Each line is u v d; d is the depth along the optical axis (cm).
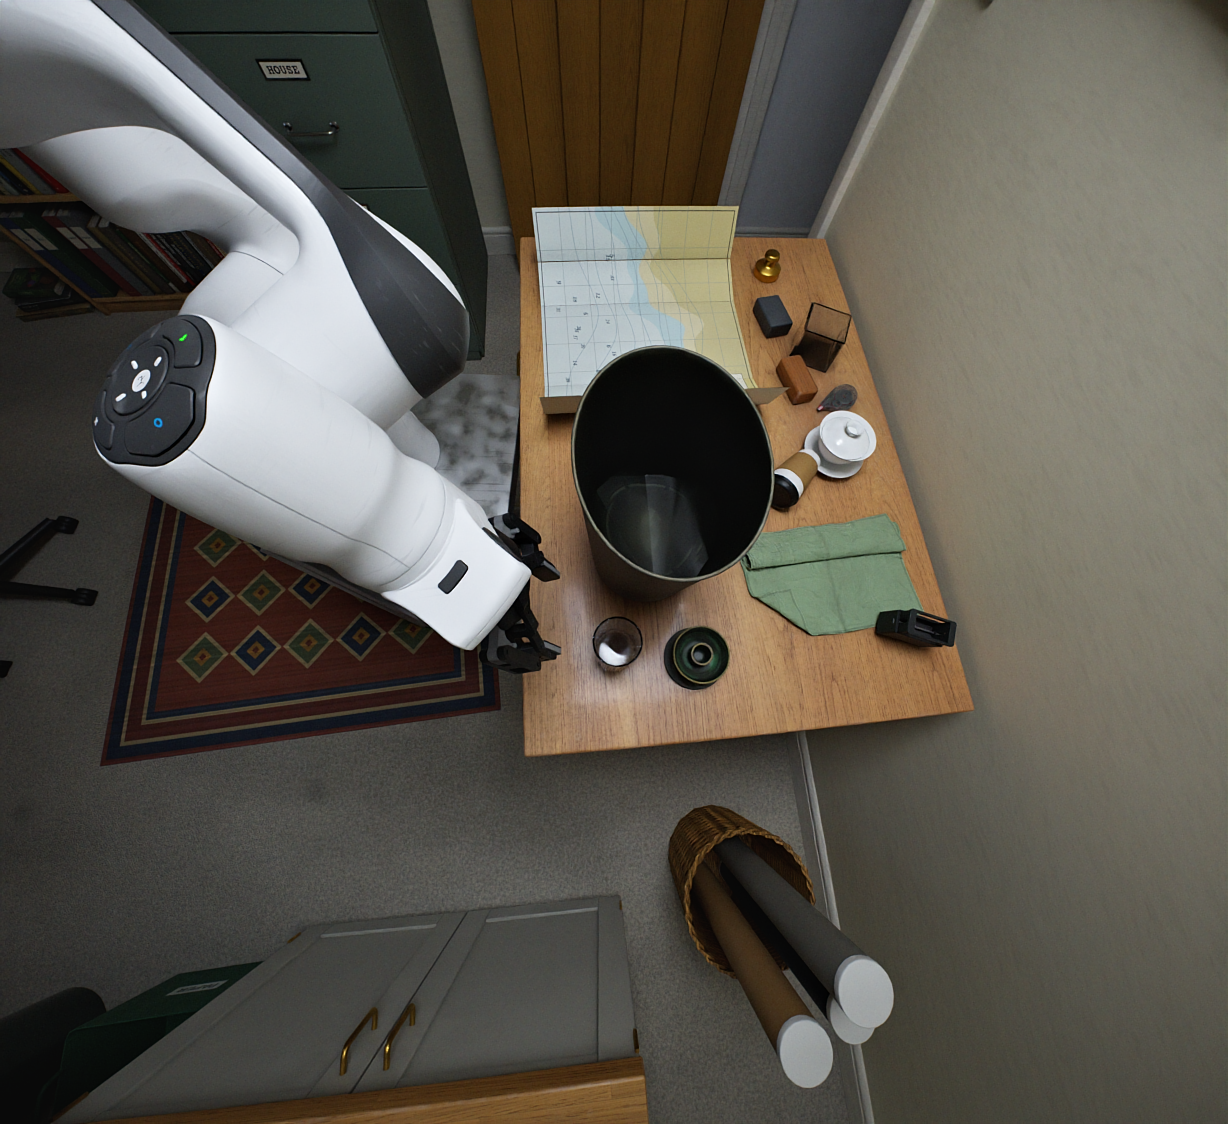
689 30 125.3
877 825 96.1
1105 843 50.9
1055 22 50.1
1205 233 39.3
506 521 40.1
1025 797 61.1
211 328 17.2
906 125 74.5
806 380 80.6
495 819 128.2
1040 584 57.6
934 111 68.4
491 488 79.0
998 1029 66.5
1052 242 52.8
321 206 22.4
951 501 71.7
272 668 137.5
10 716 128.8
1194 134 39.4
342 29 87.8
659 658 66.6
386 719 134.8
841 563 73.0
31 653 134.9
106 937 113.4
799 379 80.6
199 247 157.4
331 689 136.6
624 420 55.6
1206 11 37.8
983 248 62.2
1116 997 50.1
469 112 150.2
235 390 16.8
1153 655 45.6
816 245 97.5
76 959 111.5
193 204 38.2
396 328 24.1
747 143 156.8
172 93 19.6
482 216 183.9
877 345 87.1
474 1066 61.9
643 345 85.2
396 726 134.7
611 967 83.1
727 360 85.2
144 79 19.2
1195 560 41.8
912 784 84.4
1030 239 55.5
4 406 162.0
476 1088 53.8
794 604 69.9
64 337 173.4
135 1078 62.1
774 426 81.0
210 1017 75.3
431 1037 68.4
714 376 48.3
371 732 133.7
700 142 153.0
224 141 20.6
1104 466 49.2
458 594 26.1
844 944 59.0
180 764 127.7
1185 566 42.6
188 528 150.4
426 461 77.3
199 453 16.5
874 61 144.9
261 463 17.8
